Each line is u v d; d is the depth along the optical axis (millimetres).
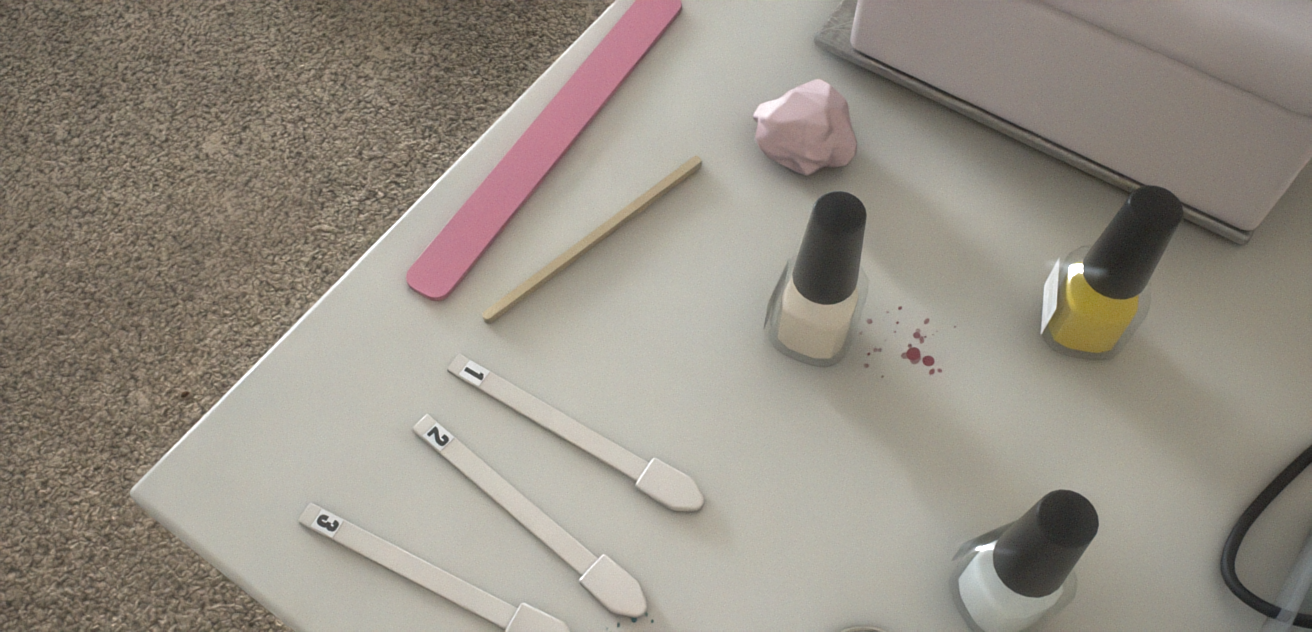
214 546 417
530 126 500
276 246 1329
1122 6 417
